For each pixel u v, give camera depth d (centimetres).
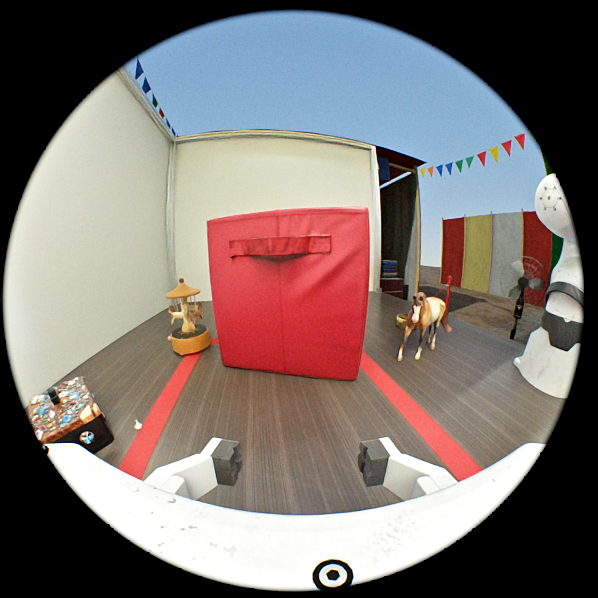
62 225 23.4
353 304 27.2
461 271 652.5
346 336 28.6
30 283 16.3
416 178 235.4
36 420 7.5
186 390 27.6
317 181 91.9
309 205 94.4
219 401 25.9
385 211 332.9
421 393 24.8
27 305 15.6
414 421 19.8
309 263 27.2
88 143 23.7
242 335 32.5
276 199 90.8
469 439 14.3
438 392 24.1
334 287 27.3
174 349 38.9
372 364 35.2
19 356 12.4
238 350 33.6
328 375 30.9
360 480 13.5
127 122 35.3
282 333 31.1
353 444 18.1
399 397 24.9
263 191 88.7
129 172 45.4
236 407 24.9
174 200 80.9
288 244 25.6
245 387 29.7
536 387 16.2
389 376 30.7
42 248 18.7
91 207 32.0
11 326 11.5
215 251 29.6
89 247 33.6
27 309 15.5
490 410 17.0
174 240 85.9
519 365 22.9
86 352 31.4
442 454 13.8
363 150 91.1
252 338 32.3
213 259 30.1
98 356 33.7
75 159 21.7
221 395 27.3
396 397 25.1
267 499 12.1
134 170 47.9
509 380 21.1
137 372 30.5
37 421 7.5
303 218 25.7
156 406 22.7
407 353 37.8
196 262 90.8
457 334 43.8
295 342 30.9
